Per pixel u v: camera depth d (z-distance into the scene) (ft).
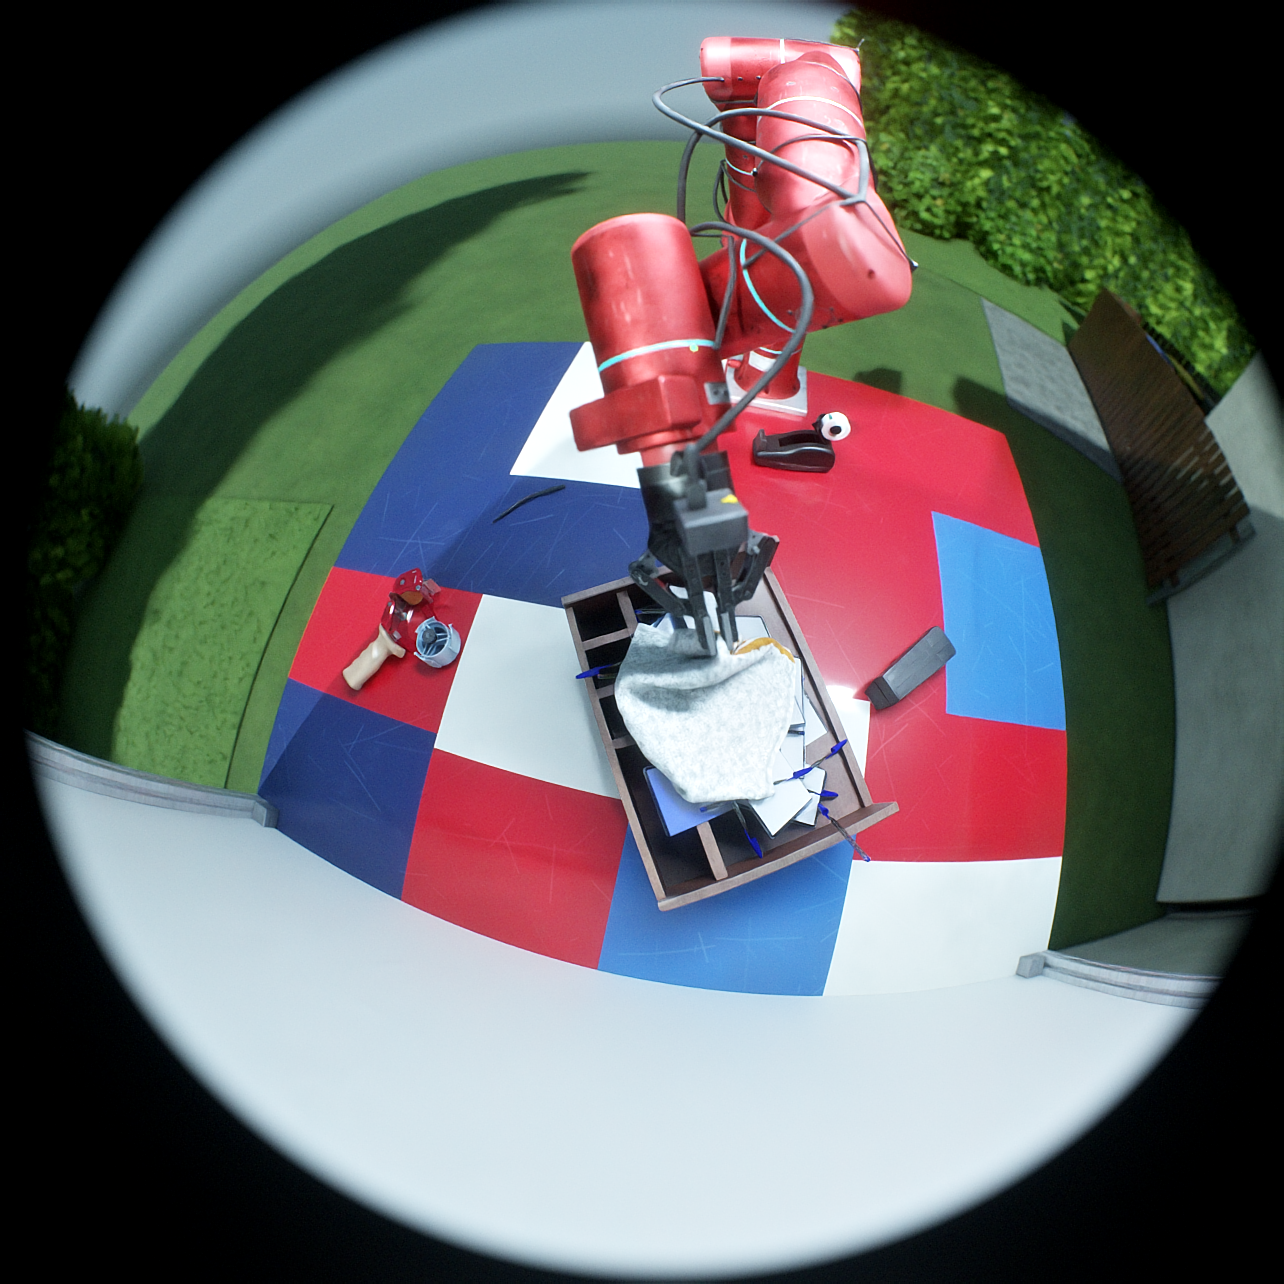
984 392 8.007
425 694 2.152
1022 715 2.117
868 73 7.595
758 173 0.741
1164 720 4.924
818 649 2.273
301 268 14.531
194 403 9.144
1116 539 6.513
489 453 2.794
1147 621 5.743
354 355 8.540
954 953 1.617
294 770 1.939
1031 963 1.434
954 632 2.318
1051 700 2.146
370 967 0.992
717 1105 0.727
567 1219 0.254
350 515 6.322
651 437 0.974
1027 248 10.876
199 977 0.413
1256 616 3.022
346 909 1.337
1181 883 3.166
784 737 1.615
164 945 0.400
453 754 2.038
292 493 6.622
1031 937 1.588
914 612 2.363
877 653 2.266
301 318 10.484
